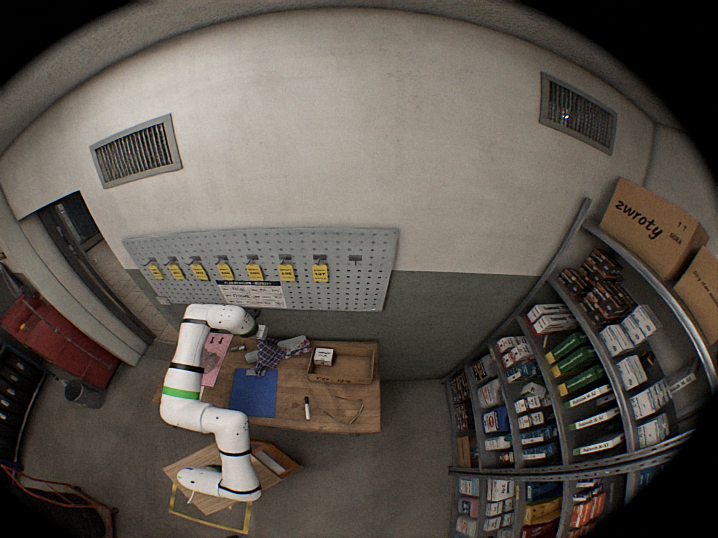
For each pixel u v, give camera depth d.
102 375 1.645
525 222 0.669
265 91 0.419
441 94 0.386
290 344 1.198
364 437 1.499
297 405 1.019
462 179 0.593
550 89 0.280
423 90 0.386
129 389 1.749
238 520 0.799
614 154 0.324
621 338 0.396
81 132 0.414
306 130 0.522
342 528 0.779
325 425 0.928
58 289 1.167
